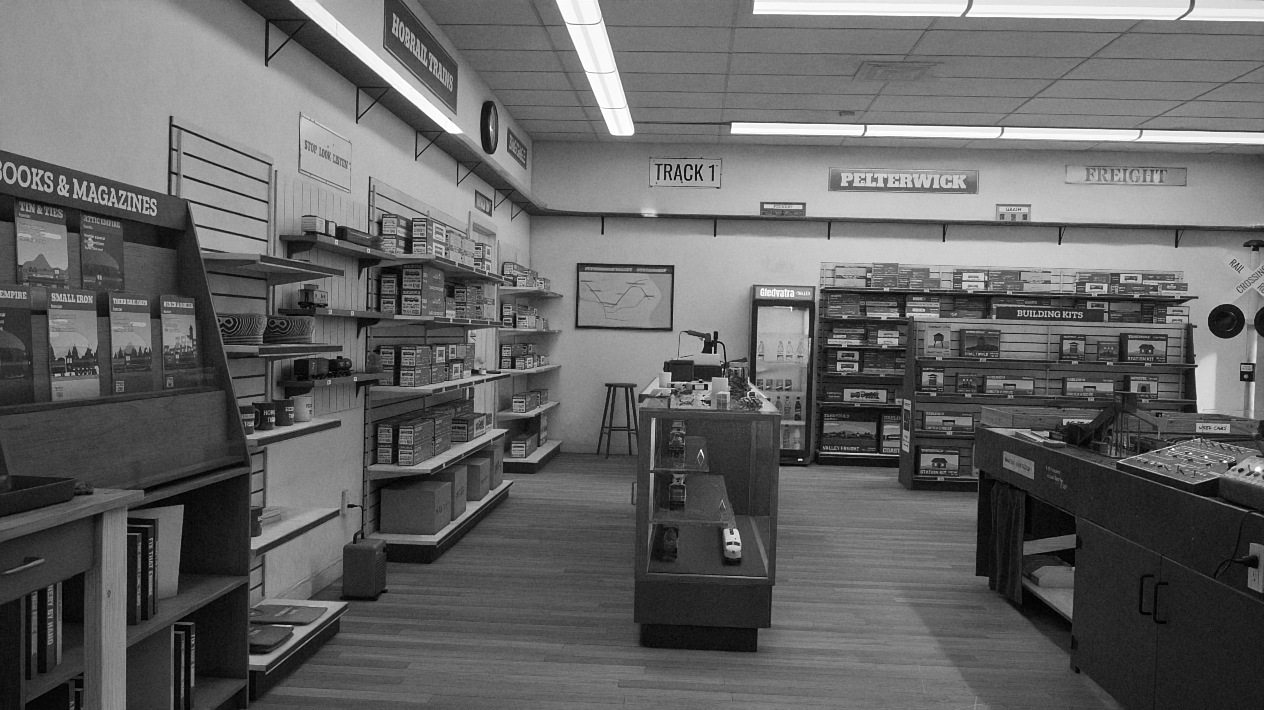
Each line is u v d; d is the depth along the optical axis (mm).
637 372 11054
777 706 3598
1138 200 10685
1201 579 3038
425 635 4320
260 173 4174
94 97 3029
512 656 4073
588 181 11026
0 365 2391
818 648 4290
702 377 7559
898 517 7555
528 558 5850
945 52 7250
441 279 6173
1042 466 4462
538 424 10399
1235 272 10332
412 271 5761
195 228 3404
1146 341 8873
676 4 6374
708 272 10977
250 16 4065
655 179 10978
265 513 3922
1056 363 8888
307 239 4380
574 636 4367
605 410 10868
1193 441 3679
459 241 6685
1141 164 10672
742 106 9143
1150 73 7623
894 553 6264
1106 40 6840
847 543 6535
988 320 9135
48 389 2579
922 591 5321
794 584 5404
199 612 3428
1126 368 9074
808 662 4099
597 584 5287
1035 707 3648
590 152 11016
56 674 2406
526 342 10987
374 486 5820
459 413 7410
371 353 5661
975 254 10802
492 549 6064
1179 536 3189
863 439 10671
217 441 3330
